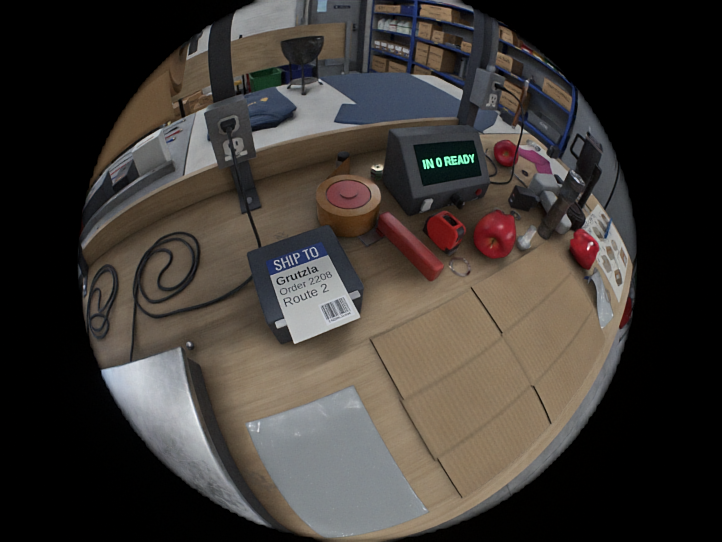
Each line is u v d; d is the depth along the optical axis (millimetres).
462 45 1985
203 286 379
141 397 191
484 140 714
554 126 1810
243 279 392
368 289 393
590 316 360
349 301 297
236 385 298
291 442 262
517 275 410
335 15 2812
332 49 1727
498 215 398
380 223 426
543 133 1781
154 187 532
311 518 190
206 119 310
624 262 468
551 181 512
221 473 164
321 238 348
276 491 215
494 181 580
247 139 377
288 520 180
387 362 324
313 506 206
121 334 305
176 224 455
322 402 296
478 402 290
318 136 517
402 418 288
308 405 293
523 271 416
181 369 226
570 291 394
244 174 477
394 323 364
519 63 1592
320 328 276
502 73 2098
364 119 713
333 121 707
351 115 727
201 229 448
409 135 420
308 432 272
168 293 366
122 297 347
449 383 307
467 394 298
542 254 443
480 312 368
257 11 2004
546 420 258
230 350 325
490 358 326
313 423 279
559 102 1360
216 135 342
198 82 1410
